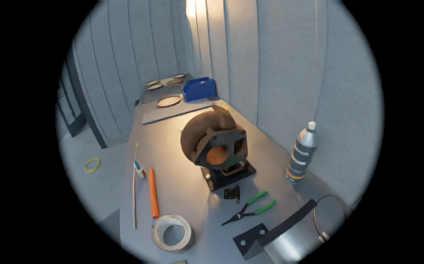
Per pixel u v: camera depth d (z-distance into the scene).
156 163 0.518
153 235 0.235
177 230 0.289
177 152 0.574
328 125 0.337
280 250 0.104
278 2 0.359
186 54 1.922
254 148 0.564
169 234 0.276
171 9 1.574
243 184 0.419
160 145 0.619
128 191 0.390
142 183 0.427
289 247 0.100
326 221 0.248
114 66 1.565
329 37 0.260
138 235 0.258
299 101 0.427
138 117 0.889
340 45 0.240
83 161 1.598
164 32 1.688
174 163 0.518
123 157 1.759
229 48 0.764
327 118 0.336
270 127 0.614
